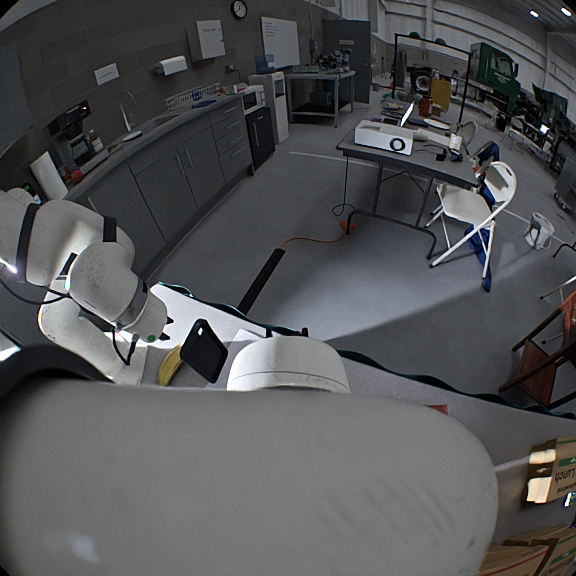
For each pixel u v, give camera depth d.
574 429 0.273
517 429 0.348
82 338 0.356
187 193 1.700
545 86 5.372
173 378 0.506
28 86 0.450
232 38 1.791
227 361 0.524
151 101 1.496
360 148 1.115
